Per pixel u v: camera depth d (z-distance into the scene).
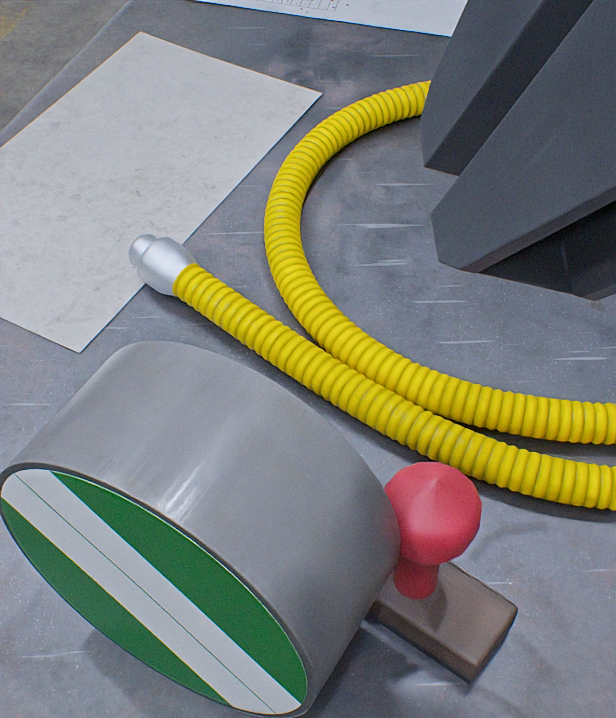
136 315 0.423
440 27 0.565
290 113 0.512
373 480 0.273
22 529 0.298
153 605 0.285
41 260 0.442
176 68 0.536
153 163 0.485
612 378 0.406
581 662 0.329
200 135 0.500
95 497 0.254
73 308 0.424
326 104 0.519
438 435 0.367
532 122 0.141
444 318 0.425
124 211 0.463
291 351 0.391
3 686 0.320
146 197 0.470
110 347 0.411
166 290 0.419
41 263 0.441
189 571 0.255
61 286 0.432
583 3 0.145
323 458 0.264
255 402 0.263
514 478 0.360
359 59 0.545
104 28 0.560
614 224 0.157
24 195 0.469
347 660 0.328
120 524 0.258
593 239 0.161
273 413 0.263
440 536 0.285
